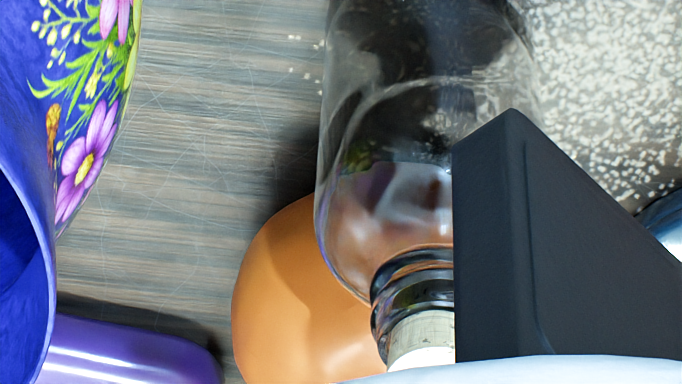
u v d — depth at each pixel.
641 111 0.329
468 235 0.087
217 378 0.368
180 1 0.320
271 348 0.312
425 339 0.234
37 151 0.205
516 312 0.080
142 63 0.330
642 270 0.094
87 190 0.240
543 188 0.090
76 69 0.222
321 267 0.307
